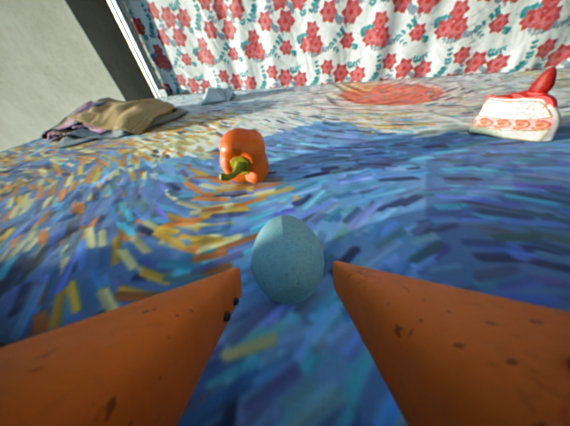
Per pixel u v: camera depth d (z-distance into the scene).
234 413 0.108
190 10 0.759
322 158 0.325
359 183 0.262
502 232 0.181
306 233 0.136
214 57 0.850
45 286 0.183
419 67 0.740
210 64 0.875
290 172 0.301
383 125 0.412
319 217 0.219
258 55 0.816
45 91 1.219
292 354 0.126
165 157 0.392
